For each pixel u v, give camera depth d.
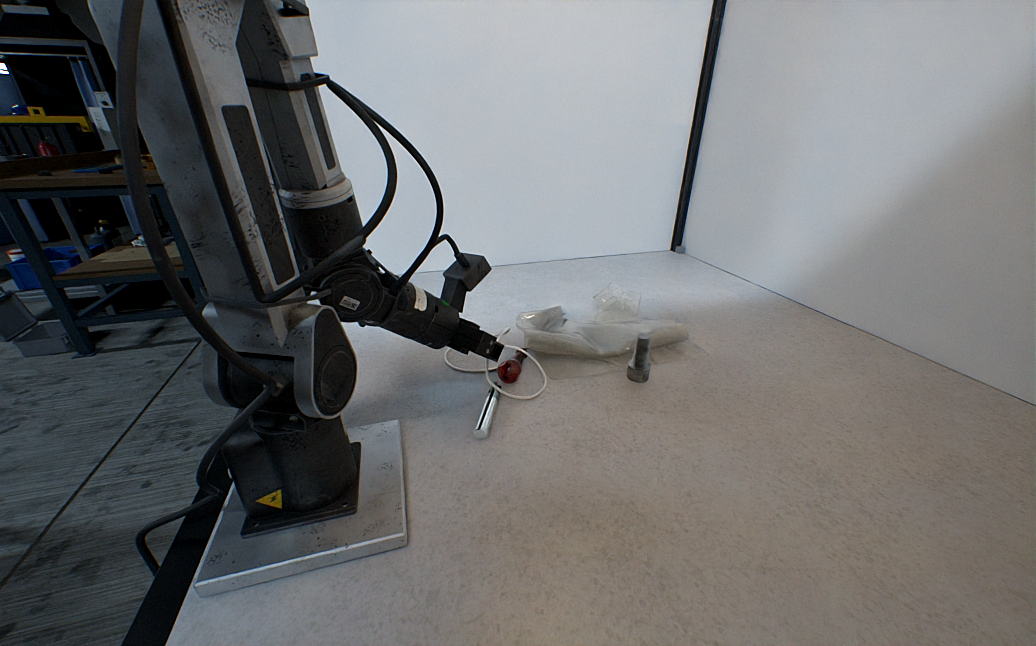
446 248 0.969
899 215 0.634
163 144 0.231
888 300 0.663
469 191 0.928
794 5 0.750
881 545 0.348
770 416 0.500
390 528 0.342
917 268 0.621
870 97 0.652
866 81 0.655
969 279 0.565
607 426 0.483
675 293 0.860
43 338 2.322
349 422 0.489
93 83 3.851
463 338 0.459
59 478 1.442
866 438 0.465
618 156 0.991
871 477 0.414
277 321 0.284
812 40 0.727
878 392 0.545
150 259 2.274
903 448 0.451
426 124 0.846
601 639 0.284
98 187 1.923
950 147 0.567
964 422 0.491
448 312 0.466
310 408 0.299
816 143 0.742
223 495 0.397
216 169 0.220
